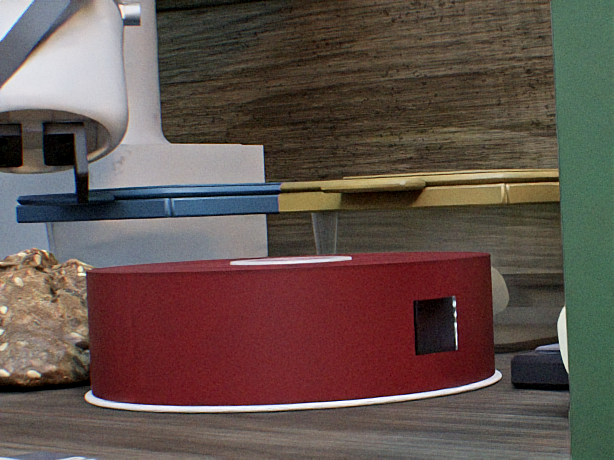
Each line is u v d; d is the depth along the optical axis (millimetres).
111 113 655
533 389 504
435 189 617
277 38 1043
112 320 495
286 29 1039
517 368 504
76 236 811
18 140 646
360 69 1002
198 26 1086
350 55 1007
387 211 988
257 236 899
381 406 476
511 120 934
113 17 679
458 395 496
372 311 480
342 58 1011
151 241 827
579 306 248
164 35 1105
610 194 244
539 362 500
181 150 842
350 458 379
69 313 574
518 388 508
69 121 654
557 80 249
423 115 972
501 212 938
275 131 1044
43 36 653
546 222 919
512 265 933
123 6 696
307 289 474
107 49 669
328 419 451
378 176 656
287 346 474
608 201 245
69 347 562
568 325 250
